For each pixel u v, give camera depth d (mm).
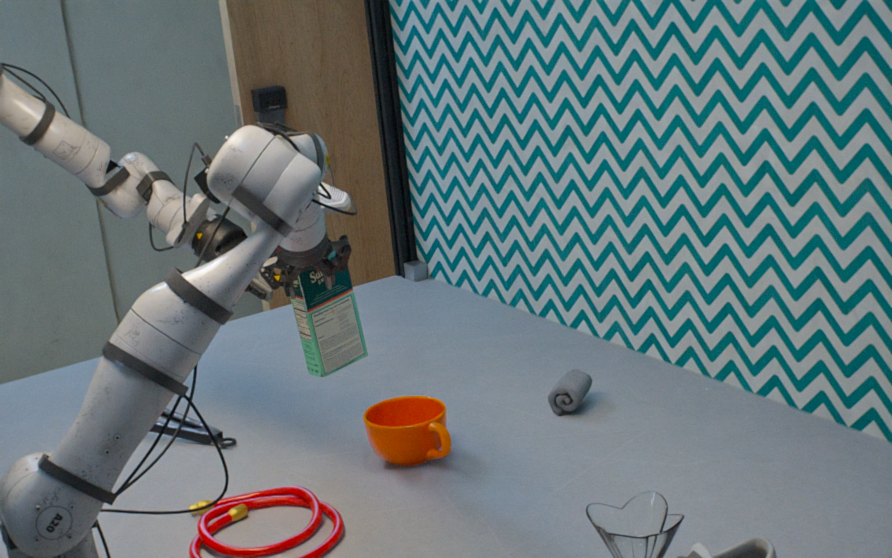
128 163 2463
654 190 2662
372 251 4167
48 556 1651
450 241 3284
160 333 1641
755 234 2474
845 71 2234
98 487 1649
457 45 3078
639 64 2616
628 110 2670
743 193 2474
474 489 2322
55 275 5383
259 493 2347
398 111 3322
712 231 2560
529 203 2995
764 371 2535
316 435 2589
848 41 2216
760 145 2416
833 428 2411
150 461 2555
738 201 2489
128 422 1648
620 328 2842
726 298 2570
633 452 2395
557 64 2811
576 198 2860
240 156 1645
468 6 3011
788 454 2334
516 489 2308
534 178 2960
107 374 1645
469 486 2334
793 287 2430
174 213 2416
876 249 2265
